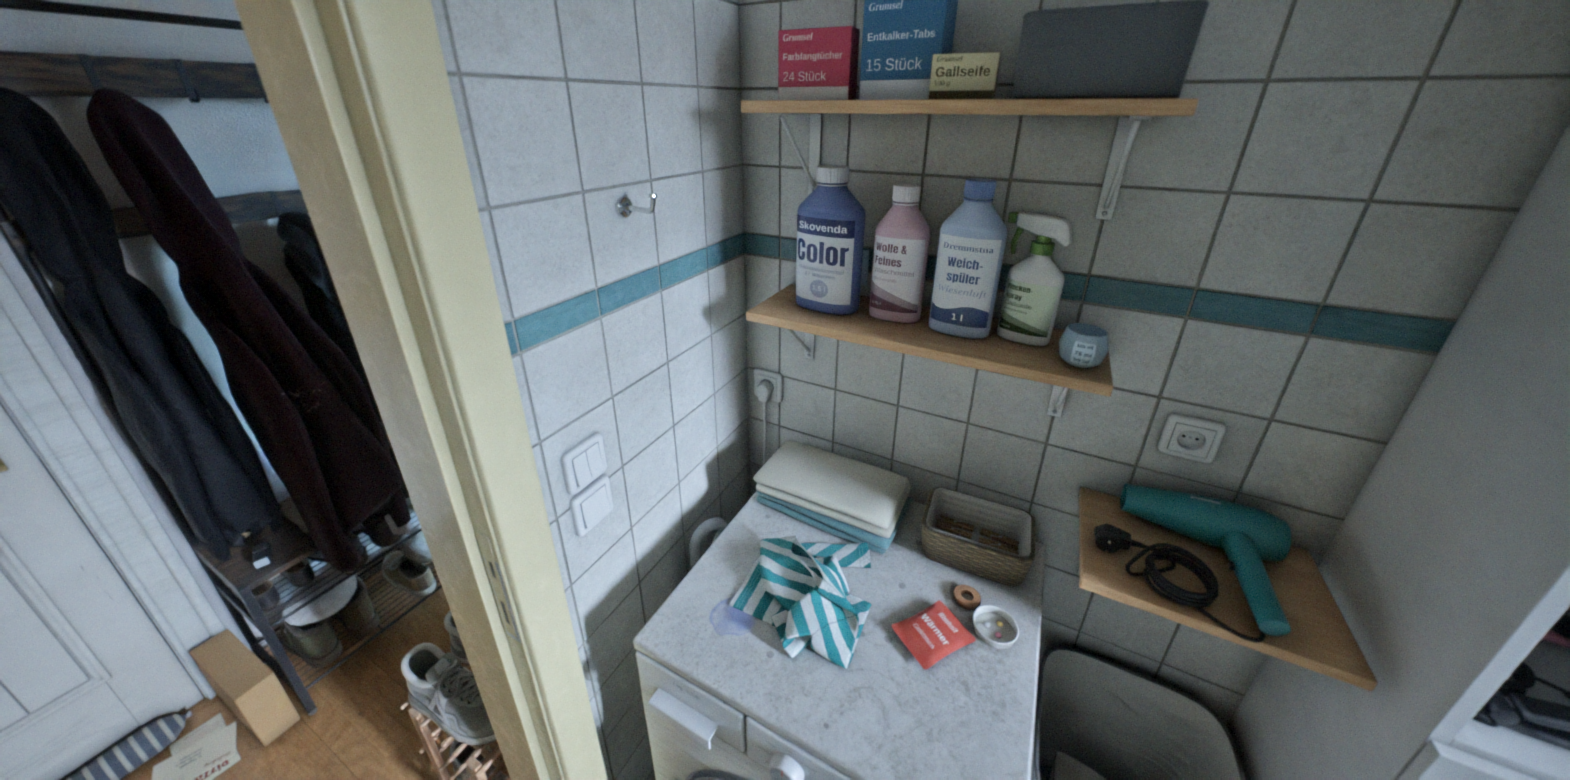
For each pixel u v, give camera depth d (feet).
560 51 2.246
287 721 4.893
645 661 2.802
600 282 2.701
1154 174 2.605
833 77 2.830
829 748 2.332
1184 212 2.603
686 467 3.783
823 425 4.173
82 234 3.611
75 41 3.794
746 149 3.634
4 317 3.717
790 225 3.679
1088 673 3.684
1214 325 2.708
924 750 2.325
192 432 3.946
